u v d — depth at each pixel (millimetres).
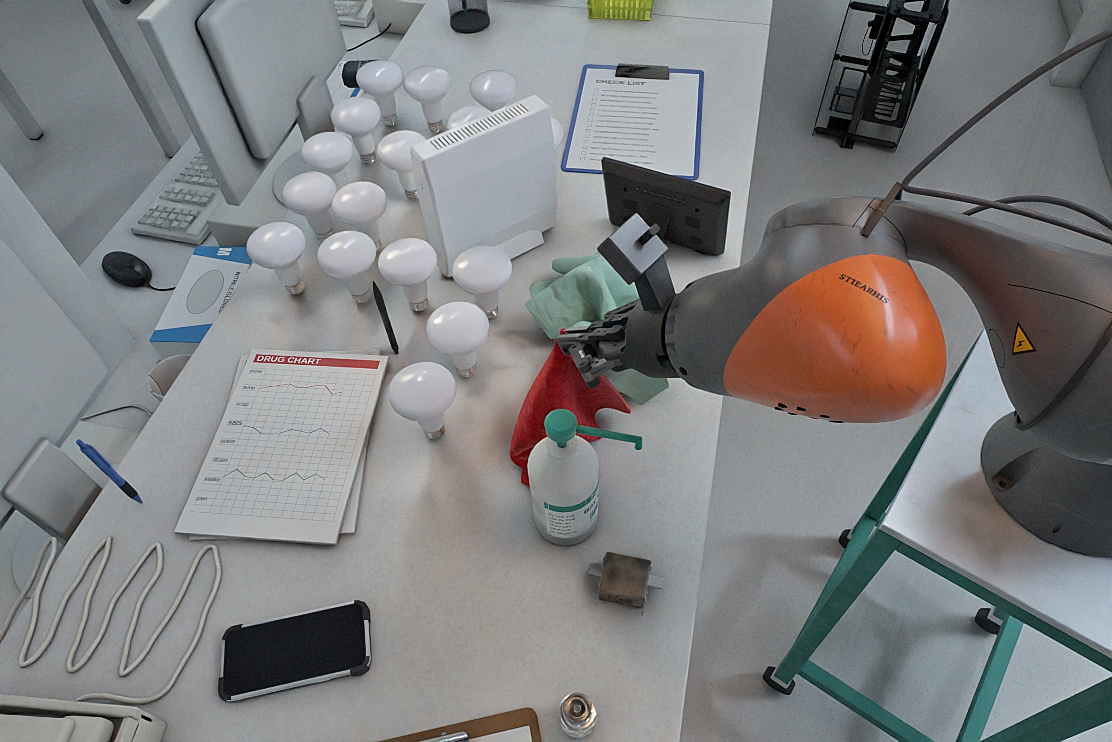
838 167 2855
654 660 771
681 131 1295
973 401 1173
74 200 2874
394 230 1173
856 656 1778
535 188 1058
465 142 945
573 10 1560
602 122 1317
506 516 873
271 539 853
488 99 1210
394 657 780
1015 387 500
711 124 1312
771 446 2129
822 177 2823
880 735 1675
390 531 866
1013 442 1054
